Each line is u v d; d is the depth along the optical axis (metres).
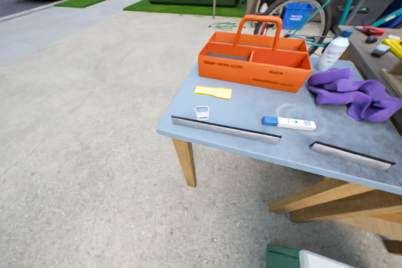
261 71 0.475
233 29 2.835
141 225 0.882
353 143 0.368
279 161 0.357
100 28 3.076
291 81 0.468
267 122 0.401
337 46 0.501
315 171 0.344
